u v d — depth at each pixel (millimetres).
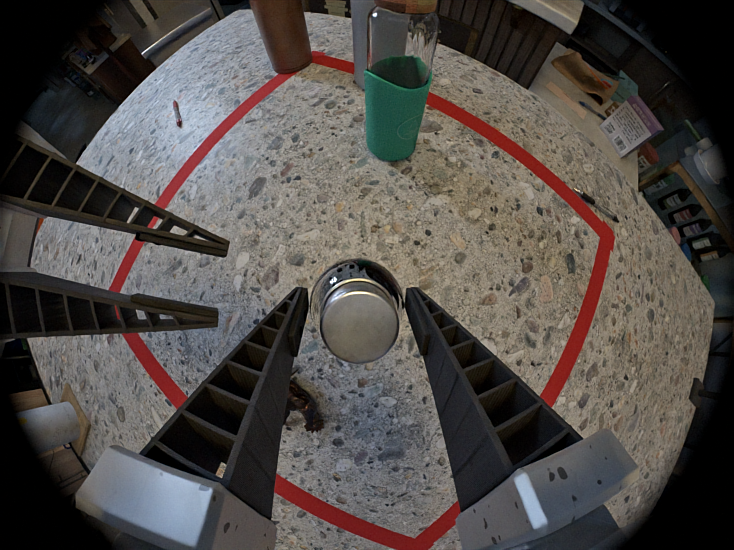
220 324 296
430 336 79
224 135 354
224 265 310
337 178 330
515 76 470
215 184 335
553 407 263
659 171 331
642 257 302
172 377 280
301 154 339
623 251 305
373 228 315
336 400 278
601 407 255
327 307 80
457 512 236
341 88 367
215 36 455
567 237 311
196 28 518
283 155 340
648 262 300
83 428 240
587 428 250
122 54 790
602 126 434
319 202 323
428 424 269
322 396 279
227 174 337
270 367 56
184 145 357
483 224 315
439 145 339
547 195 324
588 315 287
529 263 304
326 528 234
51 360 275
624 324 280
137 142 372
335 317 80
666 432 223
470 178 328
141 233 56
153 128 377
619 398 254
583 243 309
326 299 97
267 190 329
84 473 554
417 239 312
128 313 55
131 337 290
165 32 461
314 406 260
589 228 314
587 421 252
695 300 277
